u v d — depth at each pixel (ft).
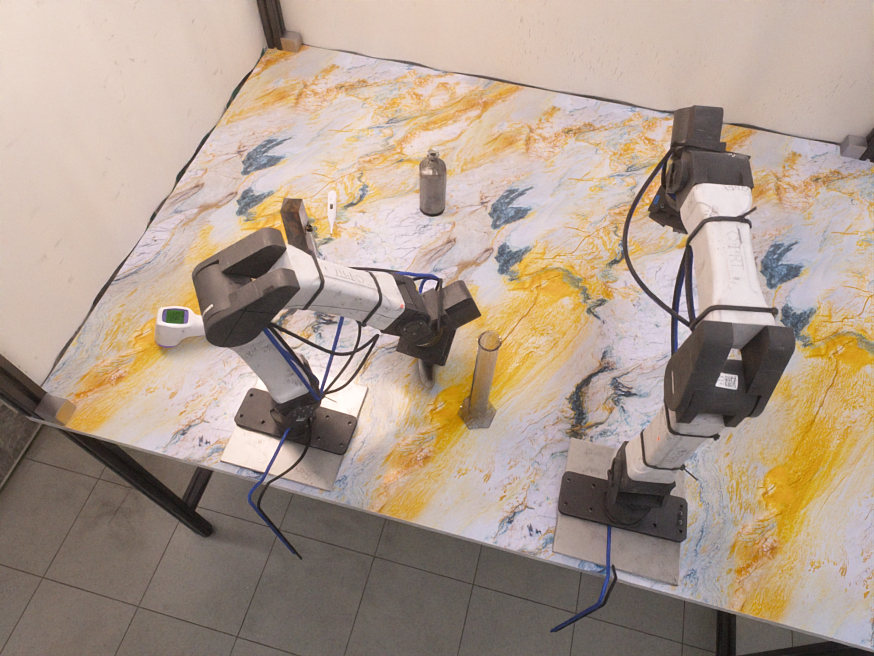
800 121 4.688
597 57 4.704
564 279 4.034
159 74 3.963
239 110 4.808
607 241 4.208
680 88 4.740
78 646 5.518
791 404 3.604
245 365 3.656
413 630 5.645
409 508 3.242
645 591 5.862
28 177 3.157
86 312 3.807
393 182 4.448
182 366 3.643
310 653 5.530
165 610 5.685
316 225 4.224
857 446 3.477
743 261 2.132
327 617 5.685
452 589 5.834
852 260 4.170
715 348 2.003
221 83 4.706
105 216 3.761
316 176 4.462
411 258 4.096
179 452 3.371
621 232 4.253
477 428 3.482
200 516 5.705
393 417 3.506
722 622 5.081
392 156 4.584
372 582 5.850
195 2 4.168
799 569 3.126
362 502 3.252
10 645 5.510
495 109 4.880
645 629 5.692
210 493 6.252
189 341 3.732
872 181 4.561
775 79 4.504
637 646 5.618
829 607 3.037
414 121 4.787
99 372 3.611
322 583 5.835
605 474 3.331
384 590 5.816
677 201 2.464
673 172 2.467
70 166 3.399
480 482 3.322
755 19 4.160
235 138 4.646
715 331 1.995
